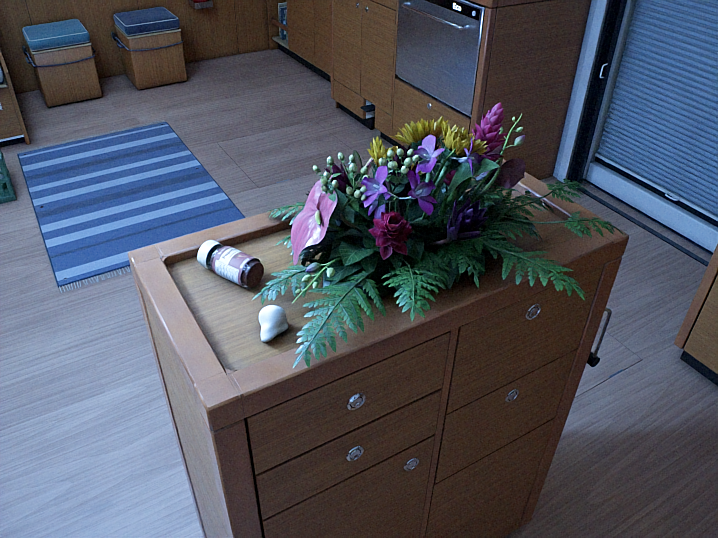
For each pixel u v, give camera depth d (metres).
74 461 1.709
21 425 1.804
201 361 0.756
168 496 1.630
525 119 2.769
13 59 3.784
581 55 2.725
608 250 0.984
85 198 2.846
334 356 0.767
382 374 0.843
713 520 1.587
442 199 0.955
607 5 2.531
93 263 2.444
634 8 2.576
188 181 2.985
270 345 0.805
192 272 0.927
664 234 2.688
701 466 1.723
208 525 1.220
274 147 3.305
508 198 0.963
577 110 2.827
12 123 3.213
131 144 3.304
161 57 3.900
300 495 0.900
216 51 4.448
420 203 0.789
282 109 3.721
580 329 1.089
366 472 0.964
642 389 1.959
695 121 2.488
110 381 1.953
